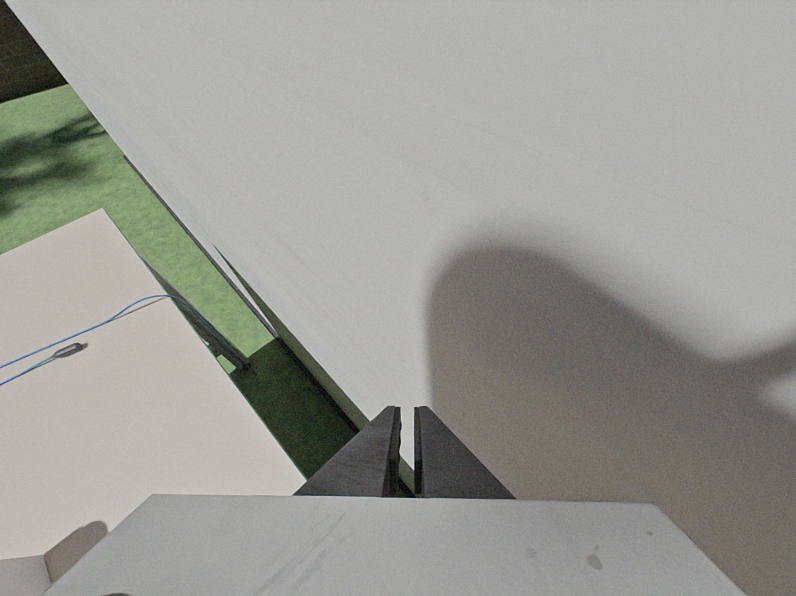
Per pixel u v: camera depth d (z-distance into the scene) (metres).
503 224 0.072
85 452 0.433
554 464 0.128
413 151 0.079
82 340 0.527
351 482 0.070
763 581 0.080
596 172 0.051
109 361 0.506
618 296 0.062
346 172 0.110
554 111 0.050
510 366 0.107
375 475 0.073
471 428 0.179
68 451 0.434
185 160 0.359
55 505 0.400
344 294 0.206
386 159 0.089
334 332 0.319
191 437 0.443
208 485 0.411
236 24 0.105
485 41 0.052
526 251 0.072
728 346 0.052
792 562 0.069
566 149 0.052
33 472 0.420
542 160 0.056
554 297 0.074
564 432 0.107
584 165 0.052
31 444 0.439
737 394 0.056
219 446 0.436
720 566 0.089
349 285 0.186
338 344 0.345
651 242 0.051
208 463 0.425
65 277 0.601
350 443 0.089
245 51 0.111
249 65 0.115
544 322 0.082
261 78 0.114
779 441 0.055
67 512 0.395
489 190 0.069
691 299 0.052
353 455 0.082
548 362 0.090
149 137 0.485
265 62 0.106
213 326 1.062
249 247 0.402
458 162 0.071
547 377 0.095
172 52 0.169
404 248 0.112
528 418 0.120
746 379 0.053
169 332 0.535
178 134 0.296
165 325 0.542
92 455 0.431
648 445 0.081
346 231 0.141
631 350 0.067
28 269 0.612
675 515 0.090
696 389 0.061
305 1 0.076
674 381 0.064
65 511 0.396
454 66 0.058
